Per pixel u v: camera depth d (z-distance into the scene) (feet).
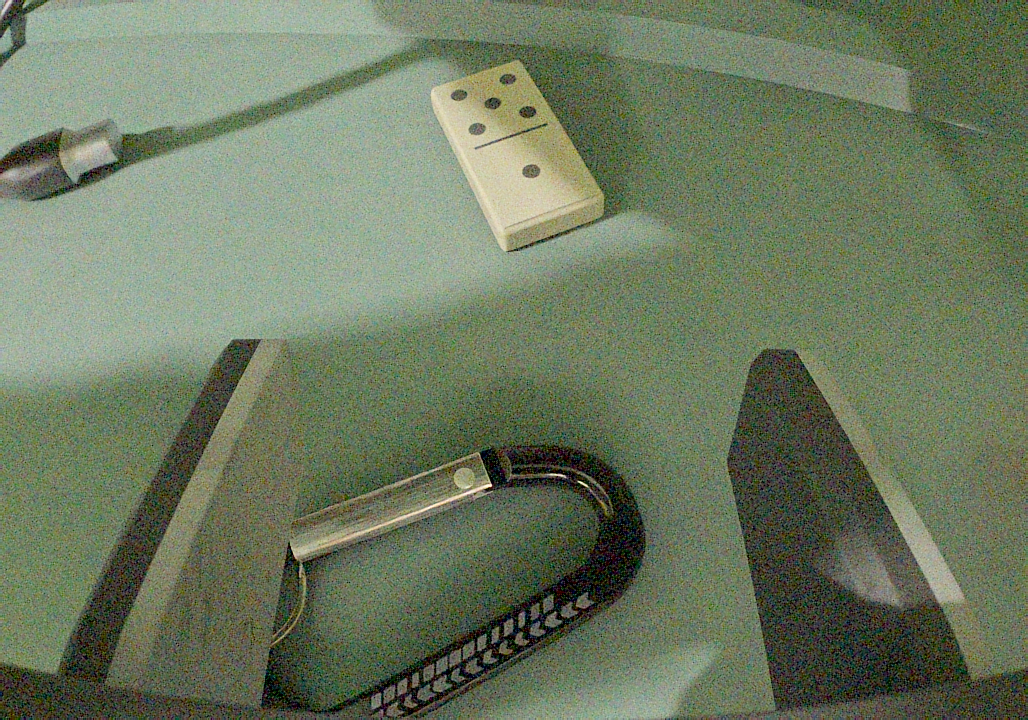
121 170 0.639
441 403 0.517
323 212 0.595
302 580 0.460
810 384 0.305
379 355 0.536
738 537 0.464
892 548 0.220
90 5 0.722
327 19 0.686
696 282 0.545
